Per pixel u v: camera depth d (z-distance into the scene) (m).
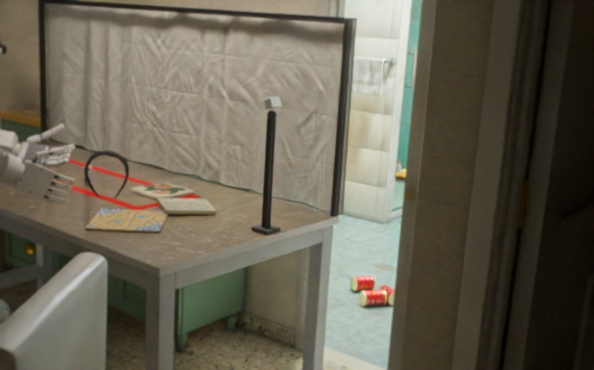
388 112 5.034
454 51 1.385
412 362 1.543
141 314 3.150
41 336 1.058
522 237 1.467
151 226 2.064
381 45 4.990
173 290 1.830
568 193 1.572
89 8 2.974
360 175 5.246
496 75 1.328
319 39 2.292
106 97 2.991
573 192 1.598
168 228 2.083
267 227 2.100
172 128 2.749
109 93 2.968
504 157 1.356
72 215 2.152
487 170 1.365
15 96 3.746
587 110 1.566
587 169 1.645
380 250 4.604
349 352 3.184
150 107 2.839
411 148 1.672
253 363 3.032
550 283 1.546
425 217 1.474
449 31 1.385
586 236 1.689
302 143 2.401
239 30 2.479
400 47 4.923
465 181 1.410
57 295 1.153
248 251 2.024
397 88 4.992
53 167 2.747
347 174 5.313
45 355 1.071
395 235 4.942
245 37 2.472
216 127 2.623
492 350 1.459
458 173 1.417
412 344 1.537
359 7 5.050
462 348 1.451
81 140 3.161
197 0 3.249
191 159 2.737
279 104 2.032
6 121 3.557
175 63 2.696
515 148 1.370
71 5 3.047
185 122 2.712
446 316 1.478
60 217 2.126
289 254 3.144
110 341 3.151
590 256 1.747
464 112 1.391
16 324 1.037
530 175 1.438
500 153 1.345
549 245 1.494
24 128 3.474
